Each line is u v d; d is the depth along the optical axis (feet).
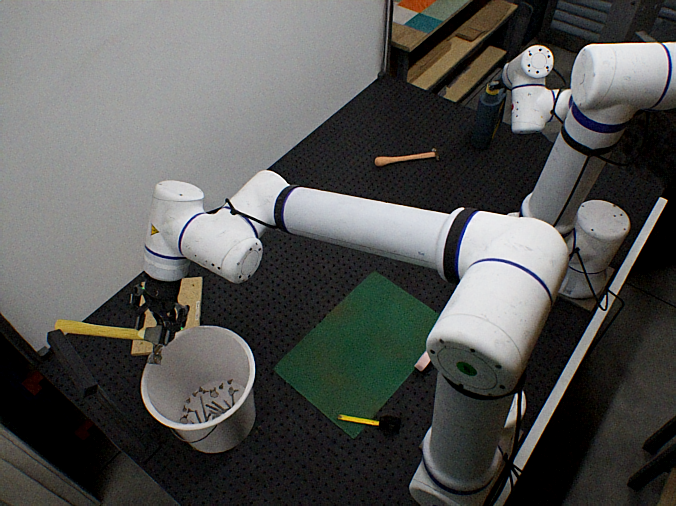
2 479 5.328
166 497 7.089
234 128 6.301
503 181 7.017
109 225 5.464
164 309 3.950
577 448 7.412
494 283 2.508
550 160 4.586
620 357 8.247
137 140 5.240
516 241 2.662
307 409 5.157
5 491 5.444
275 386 5.305
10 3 3.774
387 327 5.689
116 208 5.432
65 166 4.737
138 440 4.736
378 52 8.116
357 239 3.272
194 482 4.758
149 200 5.748
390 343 5.572
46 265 5.073
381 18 7.735
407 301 5.886
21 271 4.883
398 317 5.763
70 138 4.647
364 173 7.142
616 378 8.037
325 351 5.525
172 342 4.676
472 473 3.524
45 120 4.388
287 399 5.221
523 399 4.177
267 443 4.962
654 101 3.773
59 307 5.445
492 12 11.354
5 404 7.909
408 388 5.279
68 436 7.141
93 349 5.582
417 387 5.280
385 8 7.645
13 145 4.272
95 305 5.840
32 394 6.256
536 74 5.433
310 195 3.508
